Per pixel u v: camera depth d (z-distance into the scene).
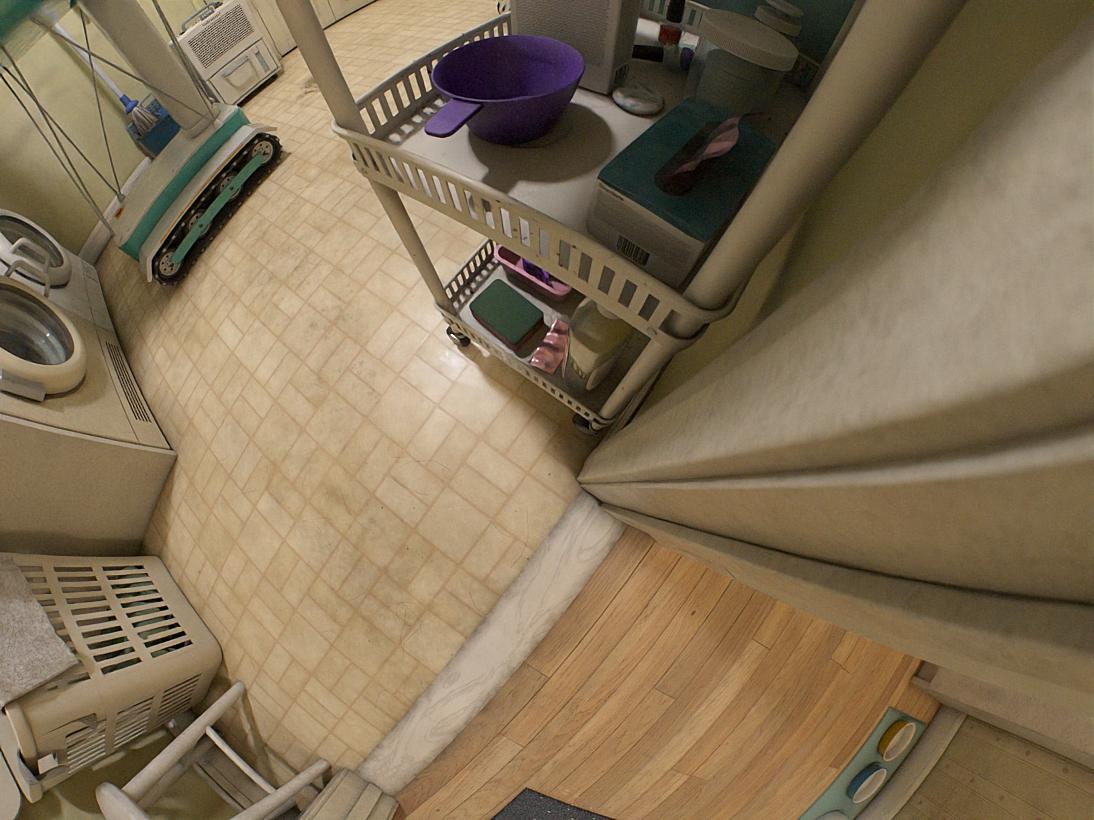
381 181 0.245
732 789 0.499
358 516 0.631
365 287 0.717
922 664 0.519
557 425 0.657
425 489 0.639
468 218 0.225
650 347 0.247
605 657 0.578
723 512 0.144
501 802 0.513
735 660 0.567
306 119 0.854
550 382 0.483
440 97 0.264
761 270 0.277
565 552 0.612
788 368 0.088
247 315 0.716
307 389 0.678
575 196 0.236
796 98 0.271
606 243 0.225
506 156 0.245
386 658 0.580
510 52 0.223
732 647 0.573
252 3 0.624
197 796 0.308
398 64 0.895
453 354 0.684
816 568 0.106
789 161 0.081
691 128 0.189
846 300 0.067
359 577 0.610
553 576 0.604
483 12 0.973
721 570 0.339
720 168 0.181
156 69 0.329
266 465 0.650
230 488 0.641
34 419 0.257
